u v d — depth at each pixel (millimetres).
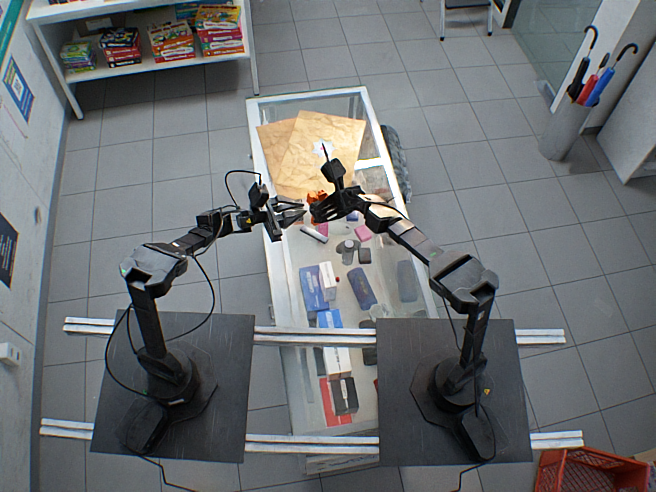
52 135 2749
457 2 3442
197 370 1225
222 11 2791
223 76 3302
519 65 3463
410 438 1161
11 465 1771
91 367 2258
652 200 2868
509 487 2029
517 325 2430
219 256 2591
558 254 2650
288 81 3288
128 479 2006
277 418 2174
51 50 2617
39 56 2642
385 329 1306
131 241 2622
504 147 3041
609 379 2285
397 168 2486
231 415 1179
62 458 2031
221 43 2875
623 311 2477
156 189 2803
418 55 3470
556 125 2799
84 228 2656
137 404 1131
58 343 2311
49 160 2670
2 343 1887
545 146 2954
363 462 2005
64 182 2816
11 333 1995
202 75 3305
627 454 2092
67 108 3045
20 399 1963
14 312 2053
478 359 1072
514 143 3061
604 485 2021
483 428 1124
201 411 1177
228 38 2858
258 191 1158
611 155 2992
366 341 1294
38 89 2599
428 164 2948
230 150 2964
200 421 1168
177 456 1123
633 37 2443
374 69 3374
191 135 3020
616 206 2833
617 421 2175
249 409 2190
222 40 2862
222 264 2567
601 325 2434
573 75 2915
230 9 2803
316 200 1274
